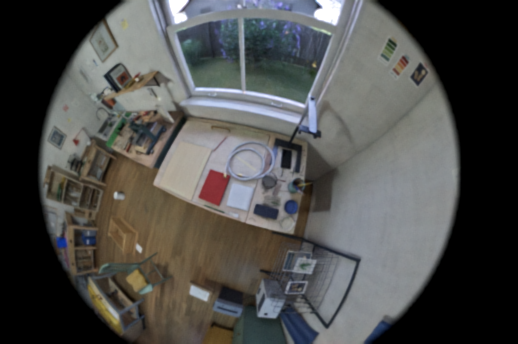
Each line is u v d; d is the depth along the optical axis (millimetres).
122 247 984
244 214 699
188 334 584
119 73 406
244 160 824
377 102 347
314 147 940
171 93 751
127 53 310
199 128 933
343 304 294
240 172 794
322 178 1349
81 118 712
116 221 1163
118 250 1080
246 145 866
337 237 736
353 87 368
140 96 795
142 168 1671
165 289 968
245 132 908
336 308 312
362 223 536
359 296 243
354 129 591
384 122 408
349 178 827
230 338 533
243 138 888
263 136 894
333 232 814
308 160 1161
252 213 701
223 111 867
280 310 636
